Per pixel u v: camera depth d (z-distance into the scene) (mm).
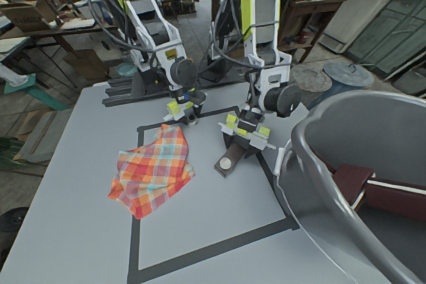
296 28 2195
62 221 326
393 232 243
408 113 223
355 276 267
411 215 206
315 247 293
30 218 331
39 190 368
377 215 278
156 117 513
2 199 1182
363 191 252
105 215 332
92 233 312
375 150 283
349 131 291
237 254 288
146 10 257
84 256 289
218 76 581
